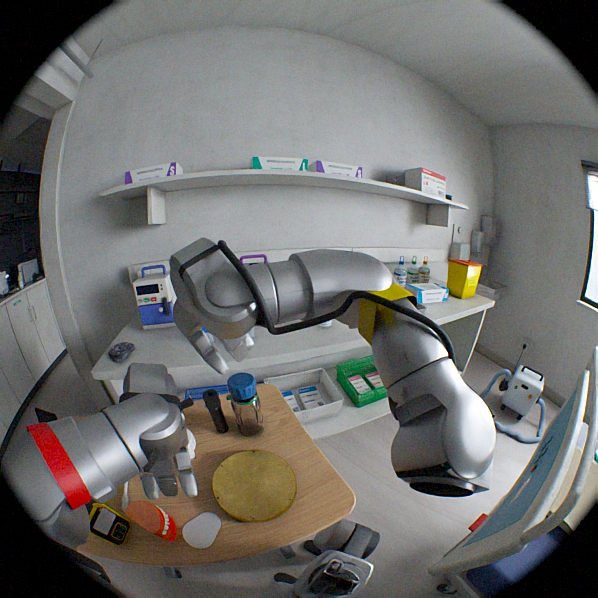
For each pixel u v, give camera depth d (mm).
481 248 1522
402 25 418
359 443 1150
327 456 1071
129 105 519
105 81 351
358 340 700
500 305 1685
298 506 247
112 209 701
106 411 100
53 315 1371
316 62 734
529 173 1045
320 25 542
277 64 689
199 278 167
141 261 843
